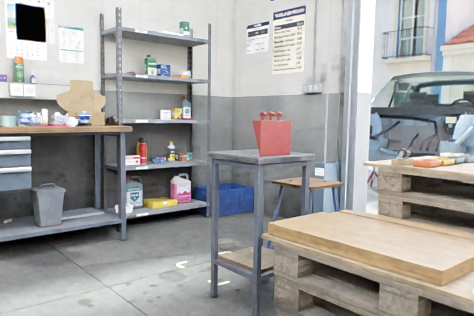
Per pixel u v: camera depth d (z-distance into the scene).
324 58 3.840
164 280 2.643
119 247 3.285
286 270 1.909
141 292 2.459
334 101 3.783
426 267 1.454
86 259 3.003
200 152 4.605
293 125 4.160
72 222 3.313
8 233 2.985
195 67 4.472
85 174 3.828
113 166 3.741
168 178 4.379
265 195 4.505
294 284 1.871
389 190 2.387
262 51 4.426
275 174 4.379
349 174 3.697
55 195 3.175
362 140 3.706
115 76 3.620
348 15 3.507
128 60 3.995
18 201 3.495
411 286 1.469
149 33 3.725
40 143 3.564
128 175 3.985
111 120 3.484
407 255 1.569
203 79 4.126
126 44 3.969
